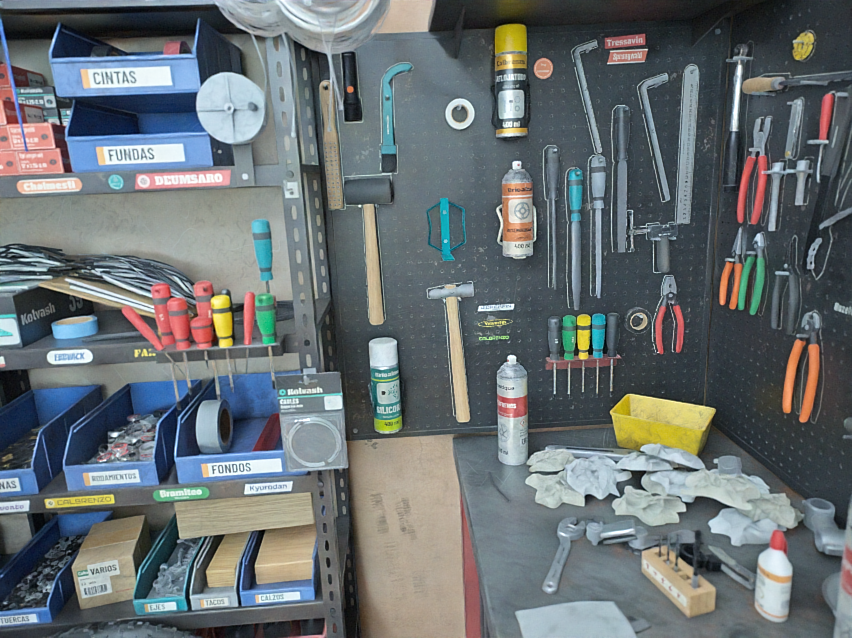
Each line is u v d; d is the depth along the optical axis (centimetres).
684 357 145.2
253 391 140.9
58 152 101.4
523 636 83.9
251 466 114.4
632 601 89.8
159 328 104.3
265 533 137.6
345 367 141.5
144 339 109.5
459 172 132.3
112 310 136.0
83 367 139.7
